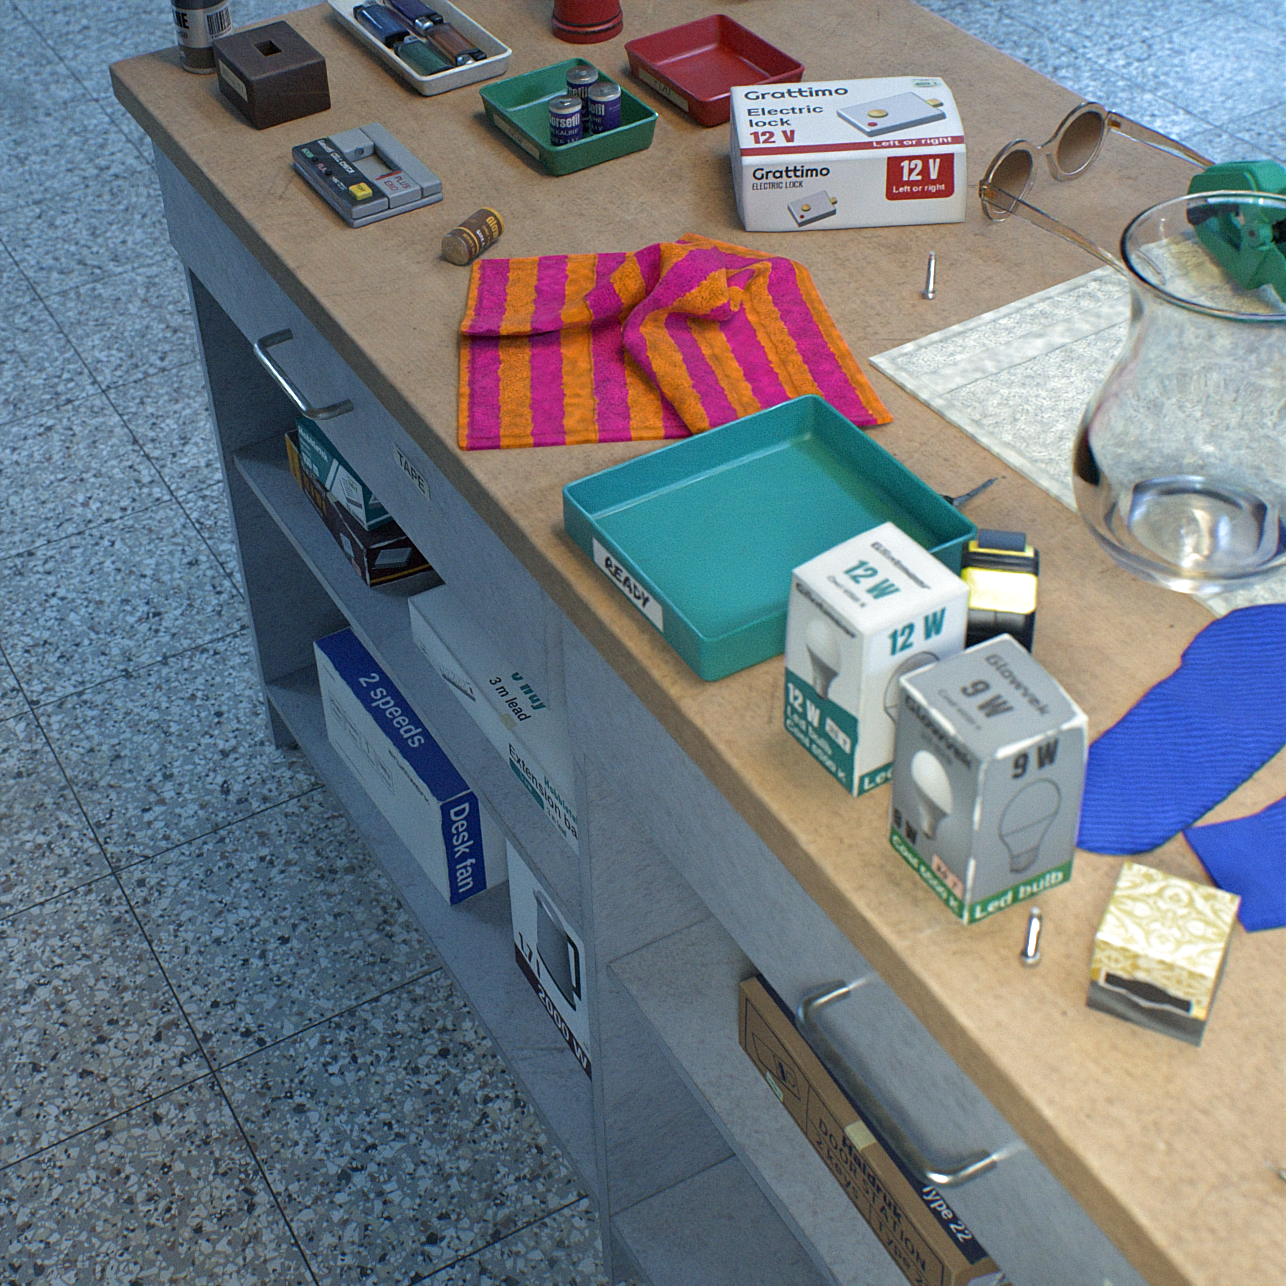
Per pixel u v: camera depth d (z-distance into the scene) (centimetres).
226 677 251.3
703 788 121.8
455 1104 200.6
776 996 145.7
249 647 255.3
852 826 108.5
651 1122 172.8
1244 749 109.8
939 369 139.2
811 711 110.7
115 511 279.5
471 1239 189.3
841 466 132.0
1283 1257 88.2
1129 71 351.2
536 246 157.0
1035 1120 95.2
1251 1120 93.3
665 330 143.9
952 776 98.7
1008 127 164.8
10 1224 194.8
